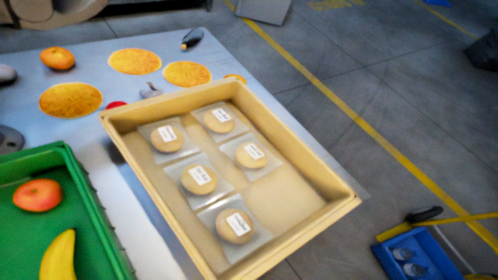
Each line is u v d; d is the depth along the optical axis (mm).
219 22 2300
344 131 1834
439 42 2994
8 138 474
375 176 1657
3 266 373
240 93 600
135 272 398
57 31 1818
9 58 603
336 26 2704
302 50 2315
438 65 2673
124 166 509
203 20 2266
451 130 2093
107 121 452
